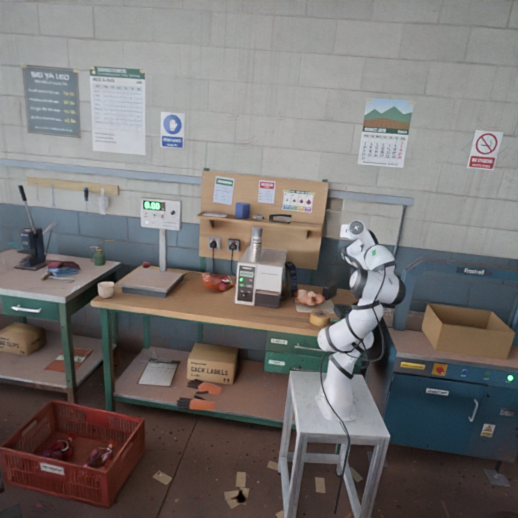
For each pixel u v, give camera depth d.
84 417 2.279
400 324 2.314
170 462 2.225
